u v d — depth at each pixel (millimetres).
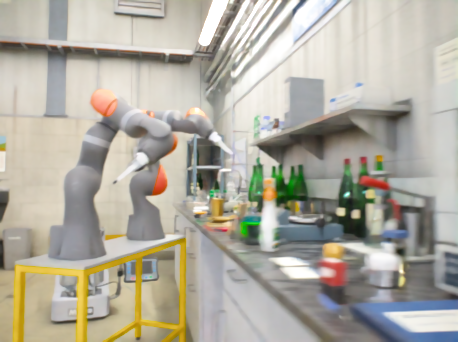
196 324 2325
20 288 1782
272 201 1212
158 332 2890
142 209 2482
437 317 566
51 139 5386
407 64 1486
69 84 5470
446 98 729
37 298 3724
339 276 678
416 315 574
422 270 943
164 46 5779
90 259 1843
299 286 793
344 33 1970
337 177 2022
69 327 2983
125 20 5676
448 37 1284
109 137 1957
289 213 1568
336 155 2036
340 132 1997
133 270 3271
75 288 3145
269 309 957
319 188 2110
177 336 2816
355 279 853
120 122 1861
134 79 5664
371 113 1497
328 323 585
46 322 3088
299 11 2549
